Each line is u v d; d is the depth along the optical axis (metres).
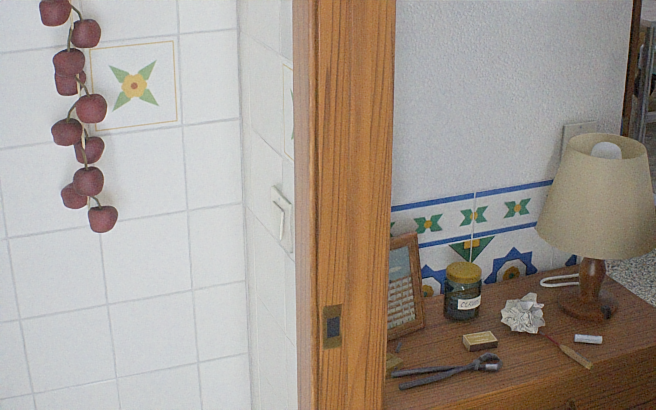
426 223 1.726
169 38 1.417
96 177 1.331
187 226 1.541
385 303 1.339
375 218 1.273
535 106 1.739
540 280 1.836
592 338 1.600
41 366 1.523
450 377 1.513
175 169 1.497
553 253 1.882
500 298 1.767
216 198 1.544
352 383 1.347
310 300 1.288
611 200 1.556
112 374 1.582
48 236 1.450
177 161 1.494
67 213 1.450
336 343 1.321
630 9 1.750
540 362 1.552
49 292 1.483
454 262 1.701
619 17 1.746
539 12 1.669
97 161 1.440
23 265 1.449
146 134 1.457
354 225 1.251
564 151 1.797
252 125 1.458
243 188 1.559
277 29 1.282
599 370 1.580
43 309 1.489
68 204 1.365
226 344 1.652
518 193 1.789
